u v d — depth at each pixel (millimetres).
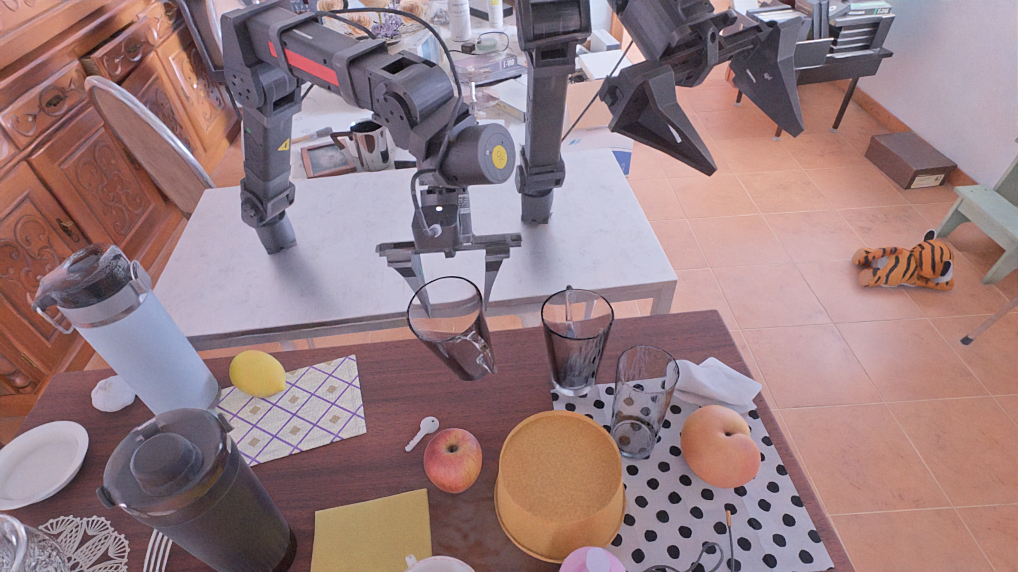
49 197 1800
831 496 1451
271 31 588
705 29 383
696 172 2623
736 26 2484
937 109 2504
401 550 575
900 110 2733
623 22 423
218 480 426
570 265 898
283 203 898
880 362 1759
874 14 2329
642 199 2482
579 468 562
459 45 1922
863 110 2991
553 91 753
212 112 2868
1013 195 2060
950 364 1741
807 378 1728
